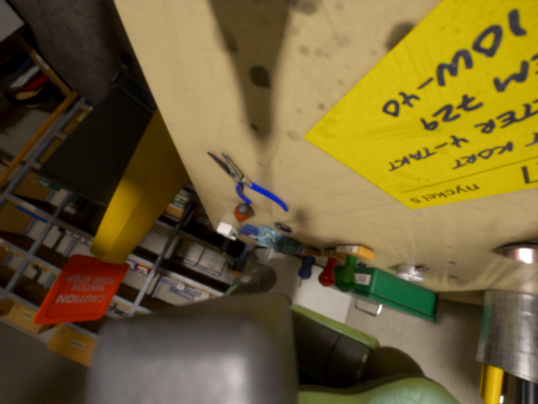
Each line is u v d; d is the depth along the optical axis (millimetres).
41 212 1534
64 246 1889
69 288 609
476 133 76
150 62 113
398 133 93
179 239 2178
